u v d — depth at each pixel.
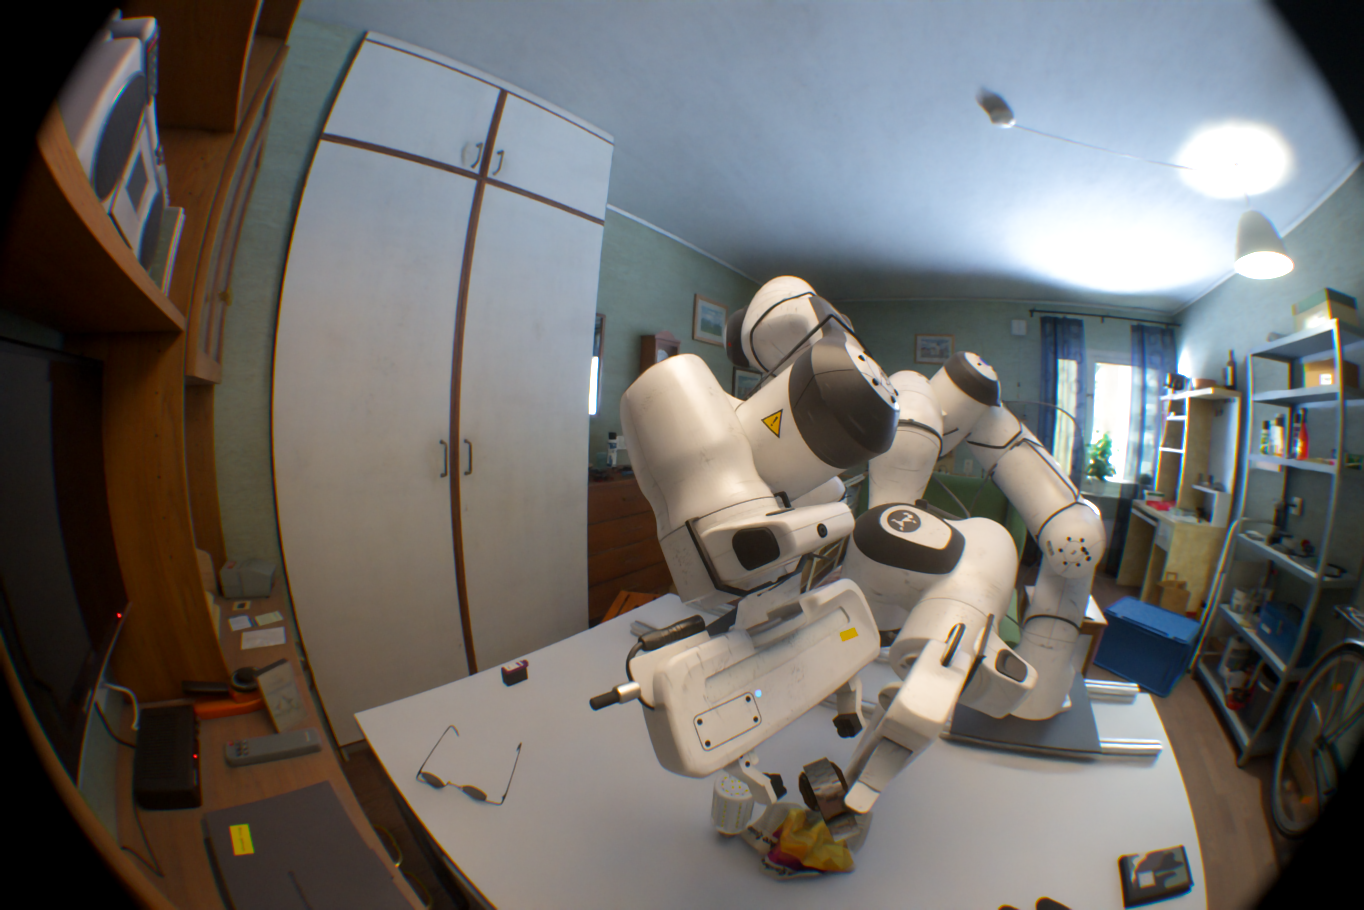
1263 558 0.964
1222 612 1.029
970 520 0.401
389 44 0.818
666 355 2.980
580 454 1.793
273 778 0.287
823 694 0.266
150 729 0.176
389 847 0.686
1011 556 0.352
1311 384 0.505
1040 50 0.723
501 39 0.981
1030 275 2.735
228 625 0.560
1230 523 1.411
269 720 0.386
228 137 0.312
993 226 2.127
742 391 3.963
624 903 0.307
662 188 2.265
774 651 0.267
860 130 1.514
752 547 0.248
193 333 0.369
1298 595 0.562
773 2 0.862
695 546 0.268
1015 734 0.512
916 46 0.930
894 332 4.140
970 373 0.597
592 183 1.657
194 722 0.261
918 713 0.201
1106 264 2.088
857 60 1.077
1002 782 0.444
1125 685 0.543
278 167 0.705
